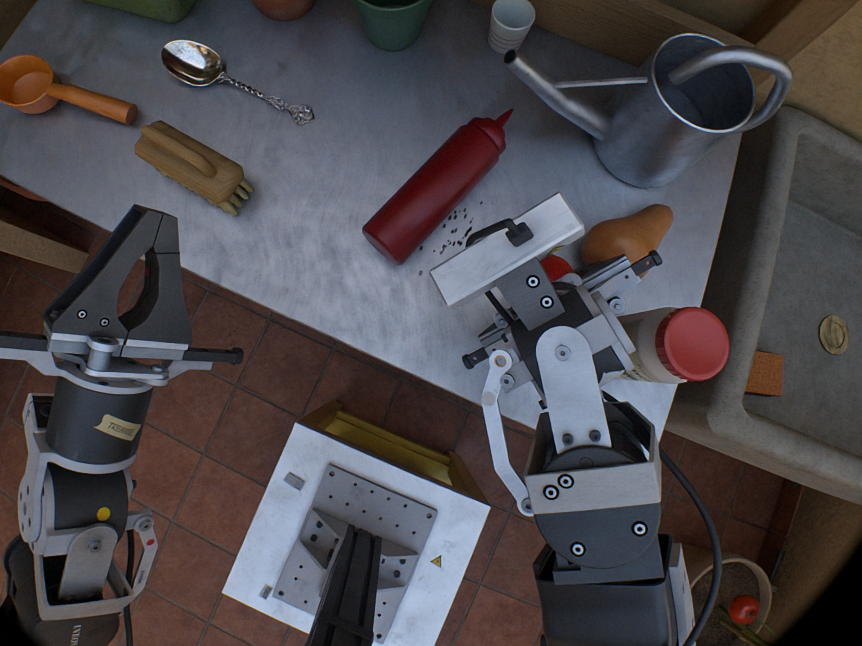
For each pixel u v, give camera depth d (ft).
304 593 2.395
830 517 3.257
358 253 1.631
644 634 0.695
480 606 3.741
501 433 0.866
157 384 0.911
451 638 3.674
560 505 0.763
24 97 1.749
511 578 3.799
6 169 1.699
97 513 0.854
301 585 2.405
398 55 1.821
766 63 1.184
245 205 1.669
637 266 1.195
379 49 1.827
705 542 3.854
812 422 2.002
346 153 1.720
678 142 1.378
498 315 1.288
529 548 3.860
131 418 0.878
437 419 4.119
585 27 1.749
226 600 3.725
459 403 4.158
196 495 3.938
